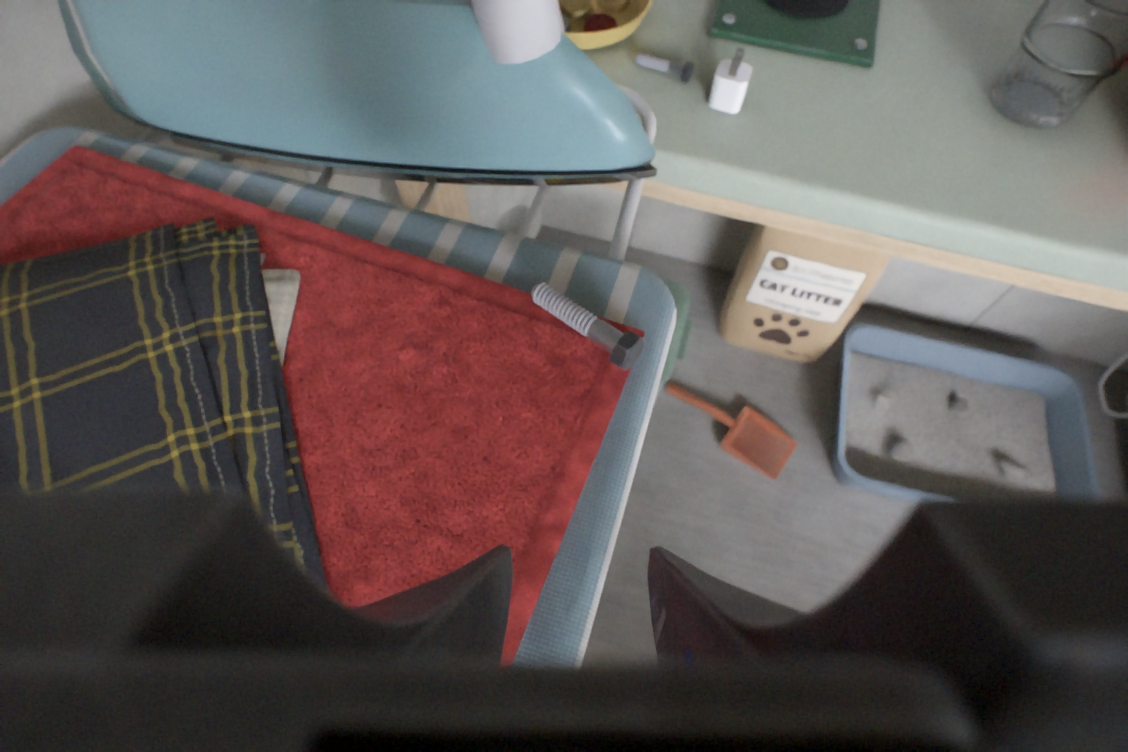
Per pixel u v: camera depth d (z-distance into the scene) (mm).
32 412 207
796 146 478
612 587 1043
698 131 483
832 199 458
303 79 270
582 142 289
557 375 233
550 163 297
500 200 1099
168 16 263
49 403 208
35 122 324
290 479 207
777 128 488
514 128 282
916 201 452
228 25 261
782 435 1172
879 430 1155
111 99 301
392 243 268
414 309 246
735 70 469
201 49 268
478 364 235
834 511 1116
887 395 1187
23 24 308
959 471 1115
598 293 257
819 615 51
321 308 246
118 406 209
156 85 285
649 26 550
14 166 284
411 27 256
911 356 1217
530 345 239
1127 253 432
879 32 554
